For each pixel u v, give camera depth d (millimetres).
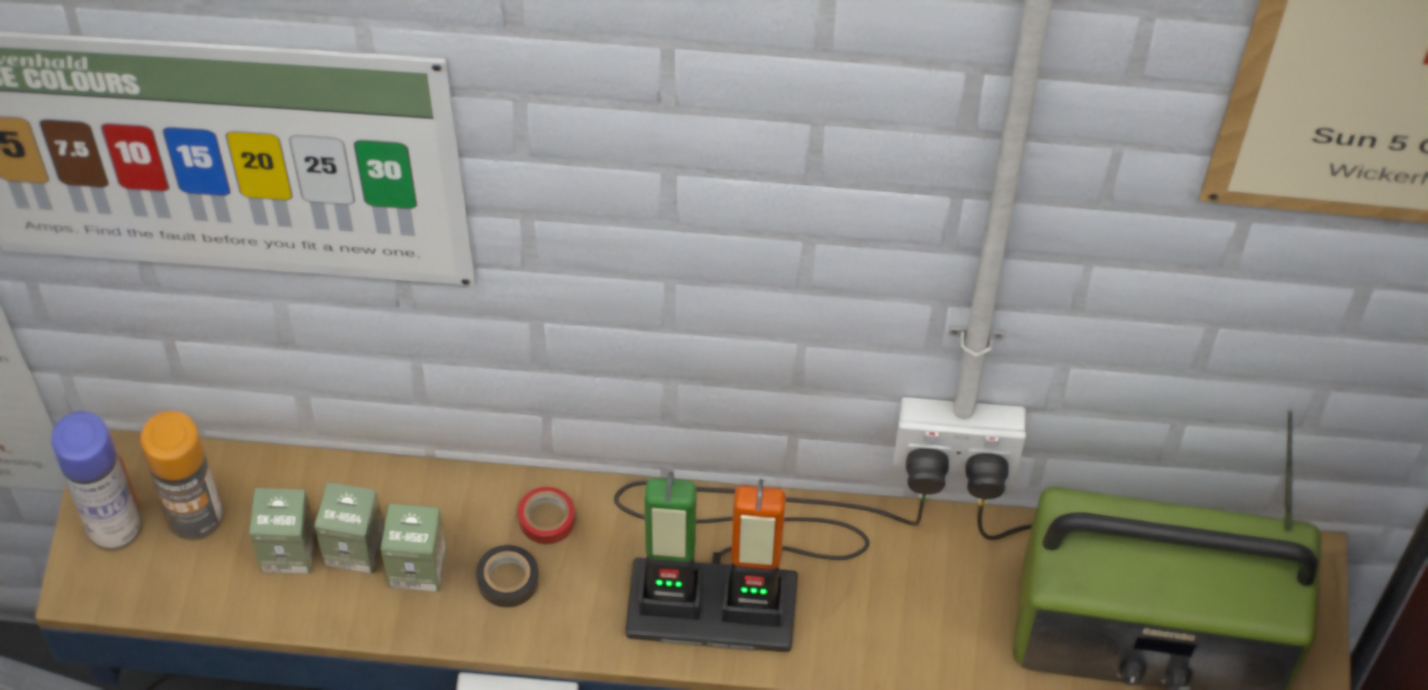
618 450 2664
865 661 2596
